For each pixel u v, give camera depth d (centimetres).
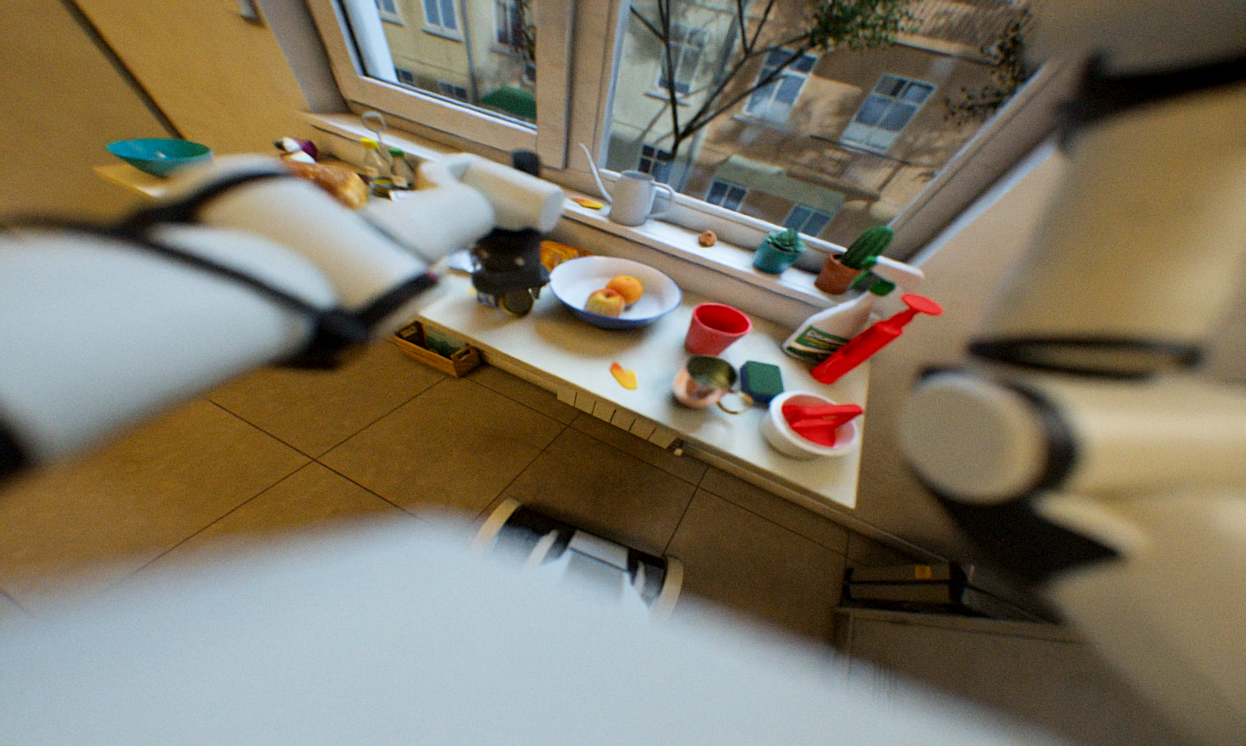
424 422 136.2
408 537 6.8
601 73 66.3
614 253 85.5
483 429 138.6
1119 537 13.1
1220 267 13.9
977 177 55.3
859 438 59.3
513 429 141.1
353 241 21.9
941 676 76.0
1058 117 47.6
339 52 84.2
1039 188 47.0
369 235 23.1
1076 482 14.4
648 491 132.4
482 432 137.6
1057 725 57.4
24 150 105.9
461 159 38.2
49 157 109.9
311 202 21.0
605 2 58.3
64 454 11.0
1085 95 18.5
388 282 22.8
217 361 14.9
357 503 111.8
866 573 115.2
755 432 56.1
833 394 66.3
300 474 114.9
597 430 147.9
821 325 64.2
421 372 153.1
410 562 5.8
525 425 143.4
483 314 64.7
